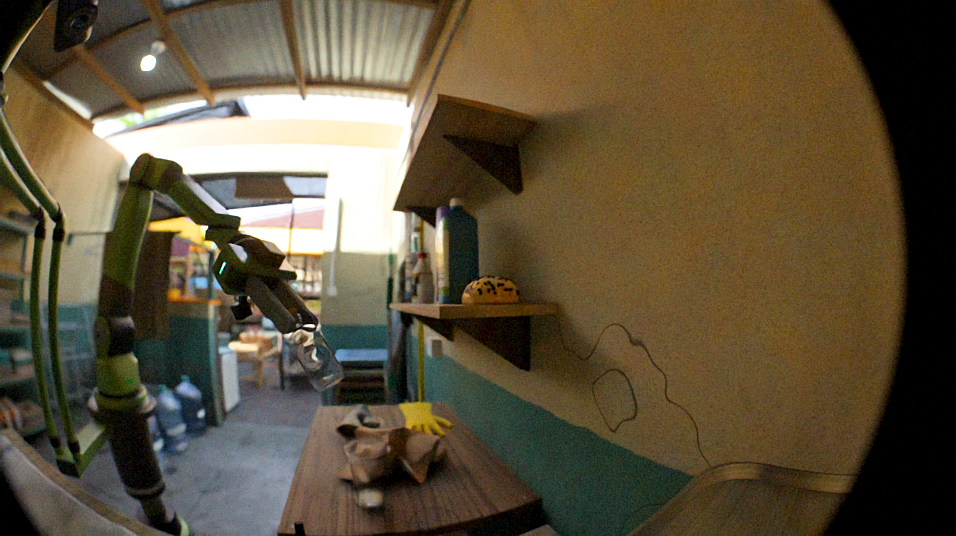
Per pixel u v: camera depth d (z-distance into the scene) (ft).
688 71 0.559
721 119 0.493
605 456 0.905
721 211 0.553
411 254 3.007
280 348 10.102
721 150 0.521
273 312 0.920
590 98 1.083
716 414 0.492
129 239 1.047
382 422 2.496
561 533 0.989
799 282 0.292
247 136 6.927
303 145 7.370
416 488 1.433
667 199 0.760
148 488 0.795
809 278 0.259
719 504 0.230
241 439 5.394
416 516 1.153
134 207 1.055
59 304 2.716
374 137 7.969
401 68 5.126
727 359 0.503
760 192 0.409
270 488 3.788
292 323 0.910
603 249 1.085
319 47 4.242
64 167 2.816
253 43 3.737
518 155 1.760
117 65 2.453
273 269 1.068
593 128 1.096
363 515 1.129
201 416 5.083
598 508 0.836
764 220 0.406
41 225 0.370
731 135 0.472
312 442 1.935
